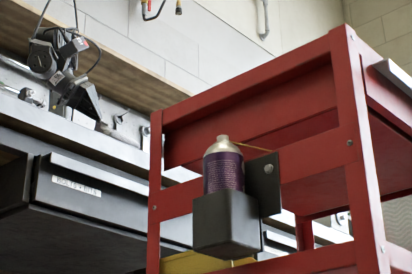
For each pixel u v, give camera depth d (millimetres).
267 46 3537
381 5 4365
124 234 1419
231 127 1071
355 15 4495
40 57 1479
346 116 877
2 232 1389
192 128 1139
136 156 1481
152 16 2798
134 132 2444
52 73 1518
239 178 918
